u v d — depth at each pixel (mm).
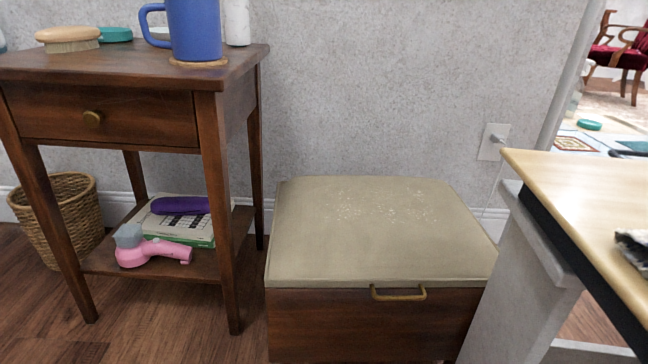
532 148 997
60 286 897
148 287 912
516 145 993
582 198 323
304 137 985
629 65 2785
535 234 365
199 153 569
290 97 928
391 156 1012
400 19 833
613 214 300
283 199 709
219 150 558
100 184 1064
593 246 258
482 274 558
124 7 822
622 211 305
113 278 932
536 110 941
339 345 616
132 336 781
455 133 976
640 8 3851
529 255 421
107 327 798
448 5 817
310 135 981
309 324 584
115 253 735
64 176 978
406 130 972
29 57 552
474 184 1057
